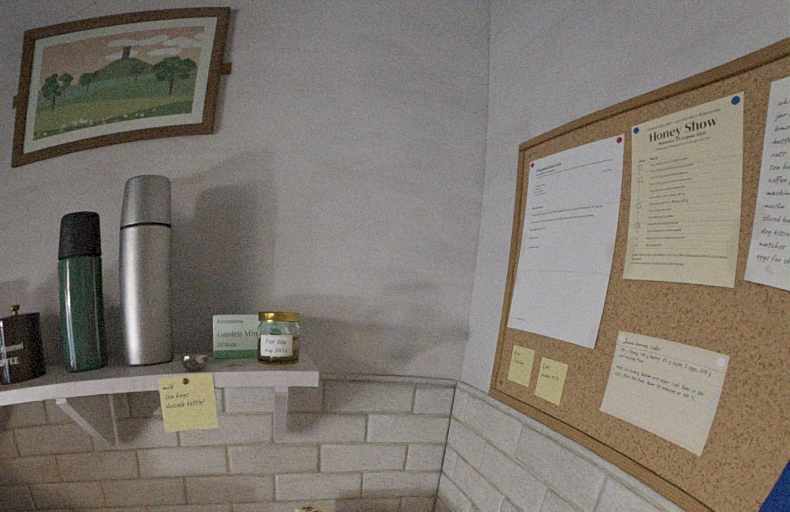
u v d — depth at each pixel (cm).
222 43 35.6
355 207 59.2
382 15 37.1
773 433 20.0
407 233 63.2
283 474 82.7
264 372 48.5
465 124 52.4
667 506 32.7
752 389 21.5
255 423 75.6
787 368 17.7
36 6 21.0
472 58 43.8
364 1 34.8
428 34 40.2
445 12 37.1
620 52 20.6
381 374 76.6
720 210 19.1
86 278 43.3
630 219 29.9
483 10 36.6
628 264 32.1
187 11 29.9
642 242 29.4
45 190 43.2
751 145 13.4
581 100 30.1
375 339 72.8
